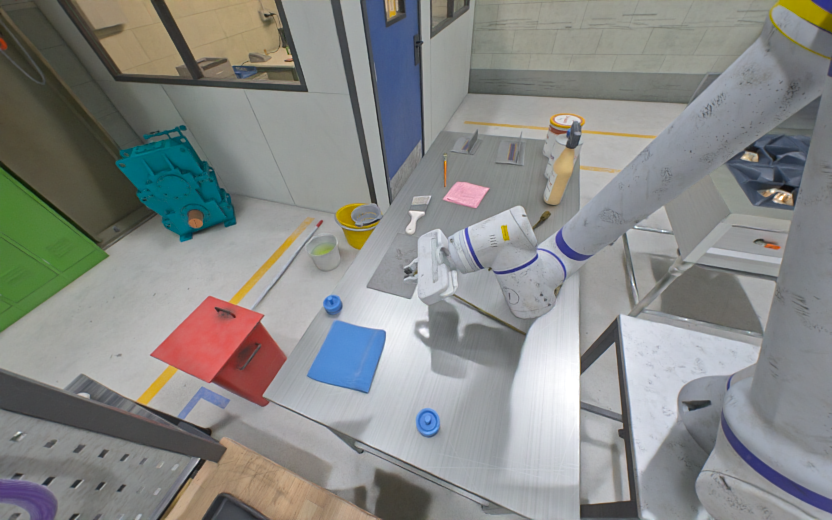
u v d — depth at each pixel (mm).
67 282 2239
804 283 254
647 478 559
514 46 3766
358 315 822
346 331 781
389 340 762
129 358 1777
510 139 1453
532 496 531
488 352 720
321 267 2101
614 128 3280
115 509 450
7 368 1794
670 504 532
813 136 229
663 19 3140
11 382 314
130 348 1824
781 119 320
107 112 2590
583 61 3627
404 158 2617
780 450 320
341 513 550
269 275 2155
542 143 1401
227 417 1502
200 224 2351
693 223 1194
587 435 1331
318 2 1439
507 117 3688
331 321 815
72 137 2319
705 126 353
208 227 2607
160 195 2213
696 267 1914
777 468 321
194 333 1257
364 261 962
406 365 714
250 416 1497
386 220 1097
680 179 404
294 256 2231
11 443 327
